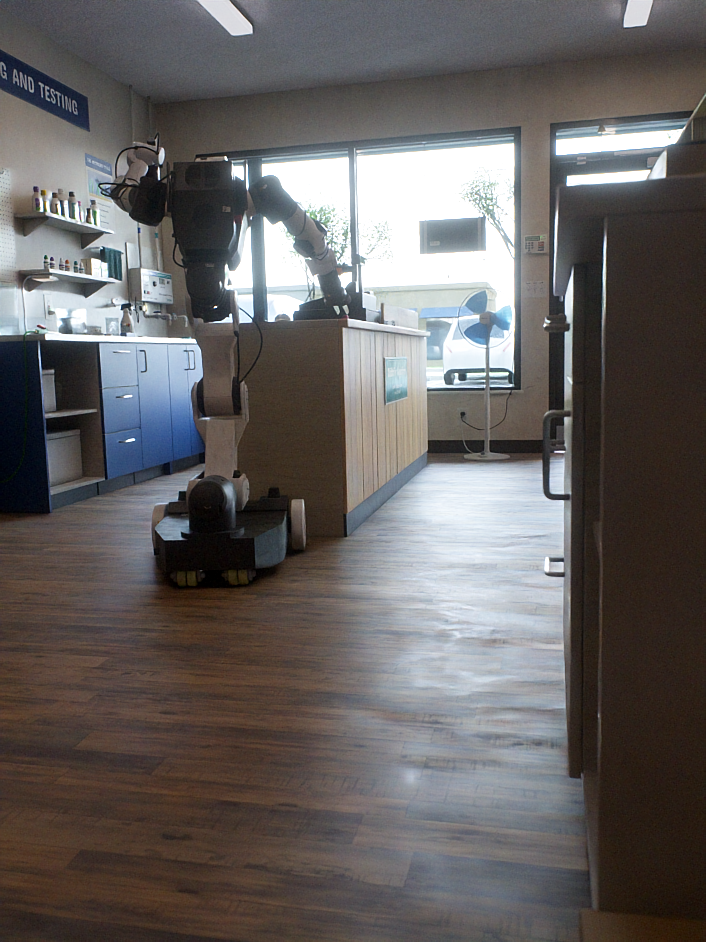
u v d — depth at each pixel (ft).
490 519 12.732
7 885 4.079
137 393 17.137
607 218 2.633
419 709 5.964
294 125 21.311
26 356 13.949
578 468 4.131
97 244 19.287
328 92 21.015
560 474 17.217
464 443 21.029
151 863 4.222
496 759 5.201
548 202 20.174
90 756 5.388
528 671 6.621
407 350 16.514
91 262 18.081
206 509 9.096
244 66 19.418
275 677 6.635
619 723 2.827
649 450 2.694
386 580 9.419
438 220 20.881
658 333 2.643
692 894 2.846
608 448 2.721
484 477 17.081
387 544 11.223
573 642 4.245
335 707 6.036
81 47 18.019
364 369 12.711
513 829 4.435
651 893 2.877
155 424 17.920
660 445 2.684
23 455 14.080
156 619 8.217
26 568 10.435
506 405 20.884
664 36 18.300
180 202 9.429
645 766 2.826
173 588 9.326
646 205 2.603
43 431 14.110
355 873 4.094
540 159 20.091
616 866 2.893
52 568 10.398
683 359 2.636
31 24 16.752
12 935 3.722
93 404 15.833
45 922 3.801
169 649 7.349
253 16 16.620
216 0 15.335
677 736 2.790
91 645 7.510
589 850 3.619
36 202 16.283
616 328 2.669
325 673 6.690
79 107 18.508
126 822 4.603
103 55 18.513
